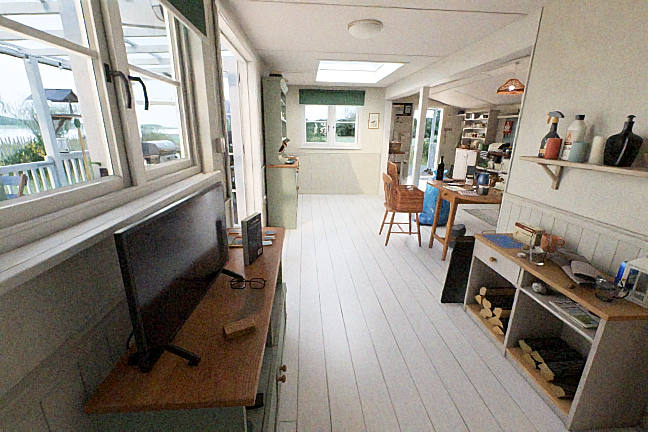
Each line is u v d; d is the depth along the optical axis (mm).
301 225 3988
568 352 1542
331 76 4798
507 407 1398
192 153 1522
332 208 4876
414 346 1784
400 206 3173
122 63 903
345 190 5936
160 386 638
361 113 5568
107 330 715
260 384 1056
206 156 1571
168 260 690
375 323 1990
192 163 1522
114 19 865
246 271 1156
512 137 6103
